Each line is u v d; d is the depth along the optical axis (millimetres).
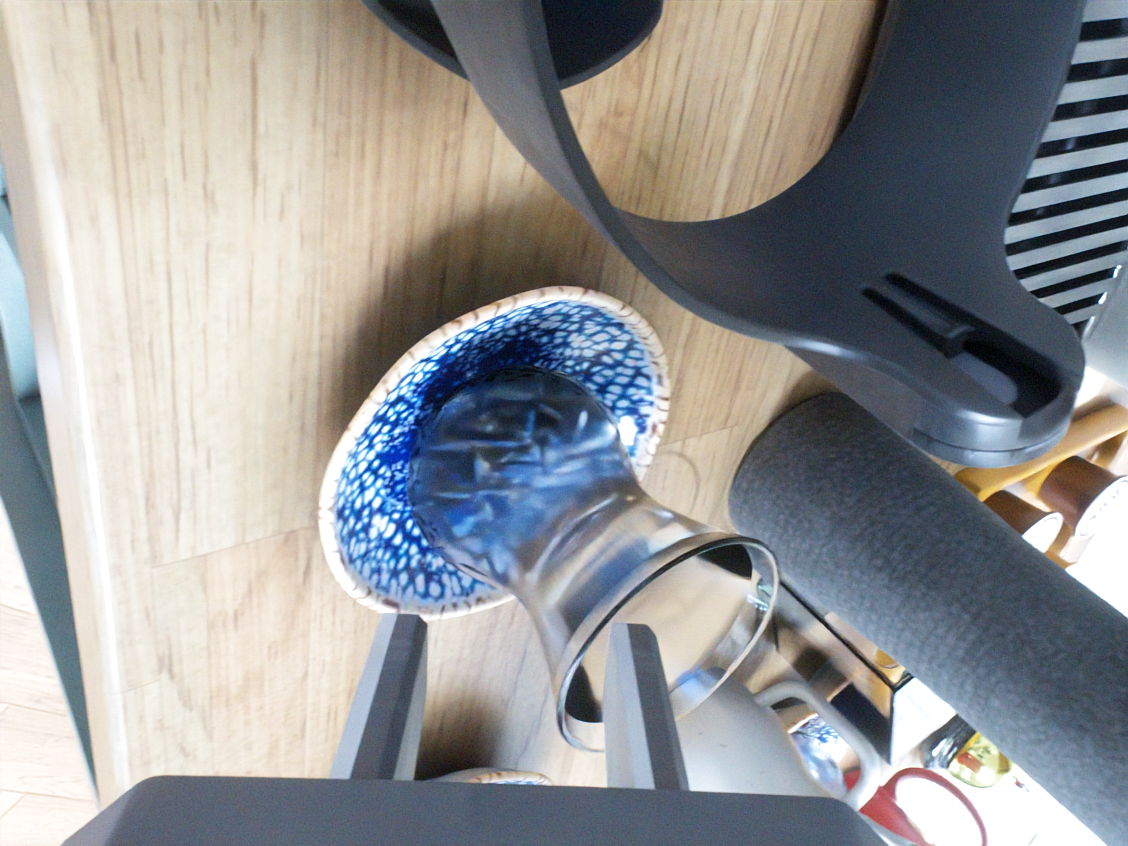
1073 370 138
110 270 202
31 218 198
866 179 166
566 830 123
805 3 269
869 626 350
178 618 264
